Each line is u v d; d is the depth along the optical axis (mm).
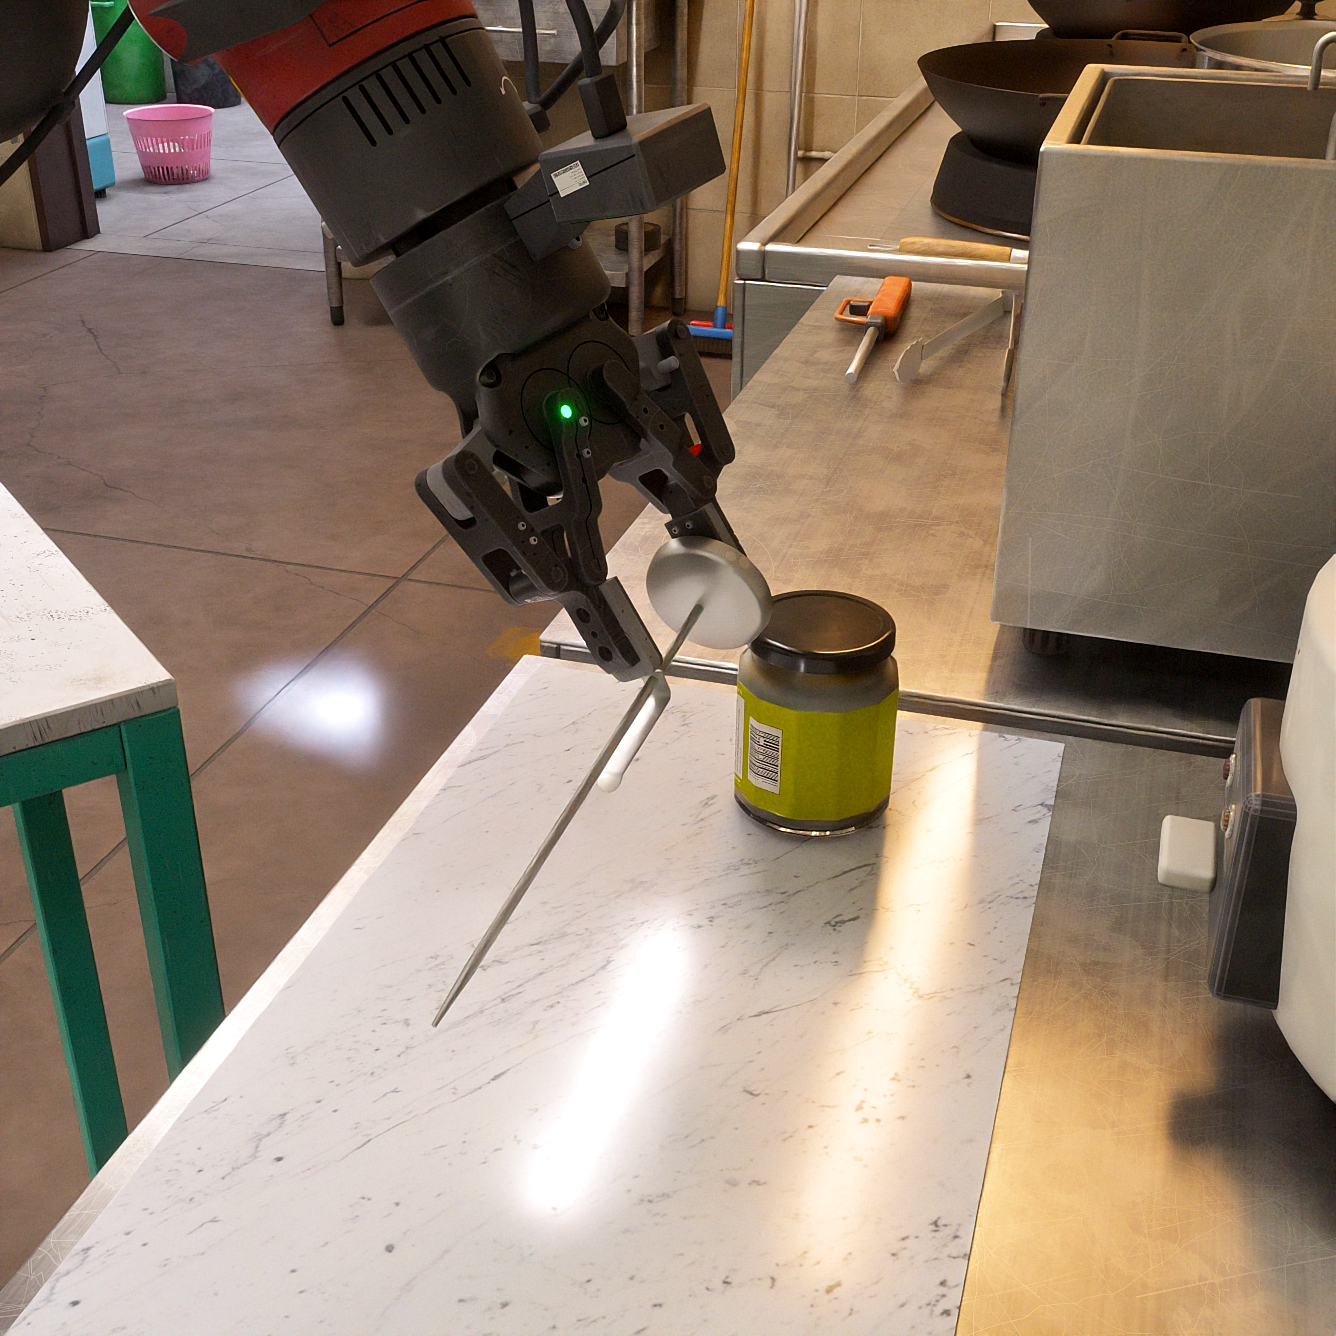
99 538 3067
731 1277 529
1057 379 828
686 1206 556
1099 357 817
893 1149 579
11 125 666
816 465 1159
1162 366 810
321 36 539
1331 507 817
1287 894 576
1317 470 811
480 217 560
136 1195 558
